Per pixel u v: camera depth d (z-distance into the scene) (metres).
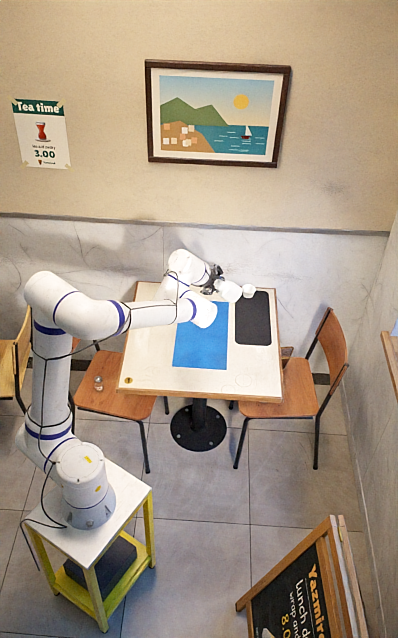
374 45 2.056
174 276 2.092
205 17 2.024
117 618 2.448
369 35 2.033
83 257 2.821
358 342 3.046
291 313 3.011
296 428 3.171
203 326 2.054
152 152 2.377
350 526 2.771
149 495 2.140
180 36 2.075
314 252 2.722
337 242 2.675
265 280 2.860
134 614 2.462
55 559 2.623
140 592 2.528
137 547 2.519
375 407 2.692
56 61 2.161
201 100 2.220
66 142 2.391
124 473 2.166
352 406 3.099
